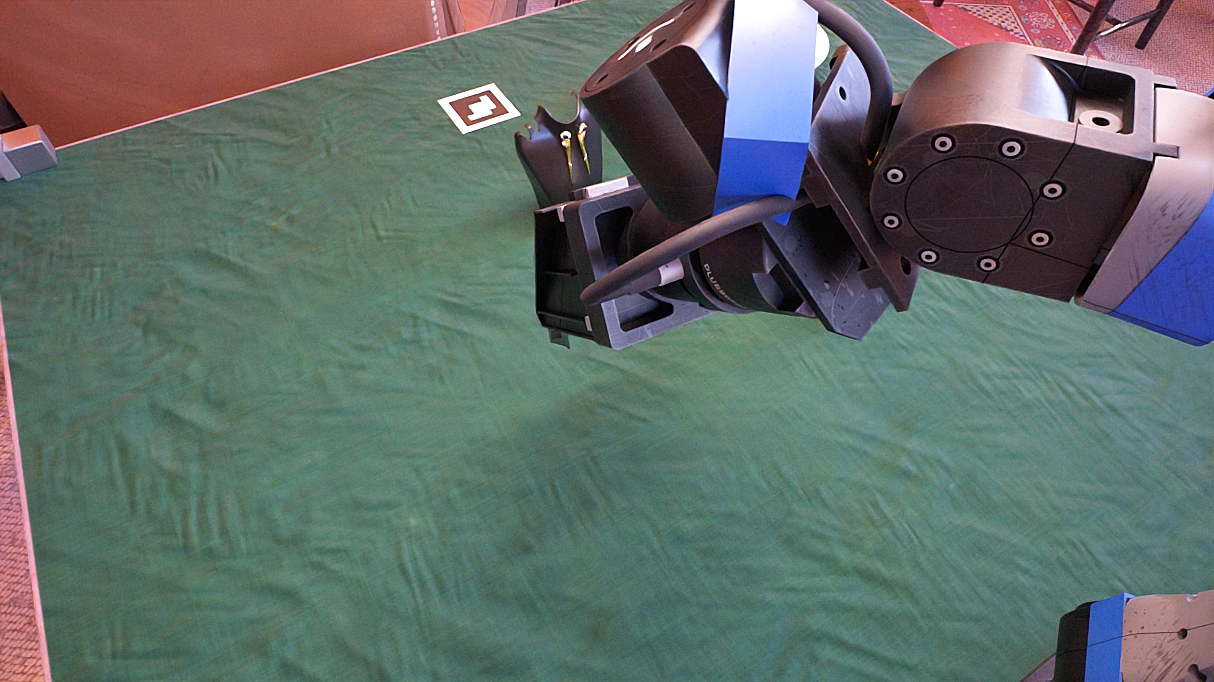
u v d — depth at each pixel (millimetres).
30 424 655
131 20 1196
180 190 847
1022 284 249
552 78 997
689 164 263
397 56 1023
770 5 245
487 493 623
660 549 596
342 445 649
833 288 288
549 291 438
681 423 669
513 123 935
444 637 551
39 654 1225
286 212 828
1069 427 673
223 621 555
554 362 708
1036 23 2523
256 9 1180
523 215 832
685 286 341
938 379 704
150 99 1317
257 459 639
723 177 252
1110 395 696
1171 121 215
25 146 838
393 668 537
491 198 848
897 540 604
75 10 1183
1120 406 689
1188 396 697
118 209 826
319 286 761
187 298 748
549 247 407
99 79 1286
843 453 653
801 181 249
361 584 574
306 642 547
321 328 728
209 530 598
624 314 382
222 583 572
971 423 674
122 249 789
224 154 888
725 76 242
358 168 876
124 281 761
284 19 1194
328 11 1181
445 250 796
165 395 677
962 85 234
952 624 563
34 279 760
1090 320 753
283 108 946
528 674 536
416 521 607
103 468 630
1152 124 214
